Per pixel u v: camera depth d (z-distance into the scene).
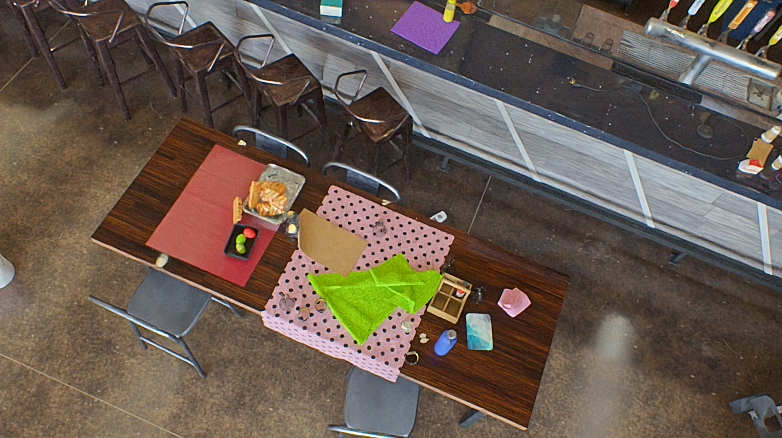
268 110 4.519
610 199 4.279
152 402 3.458
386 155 4.455
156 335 3.639
